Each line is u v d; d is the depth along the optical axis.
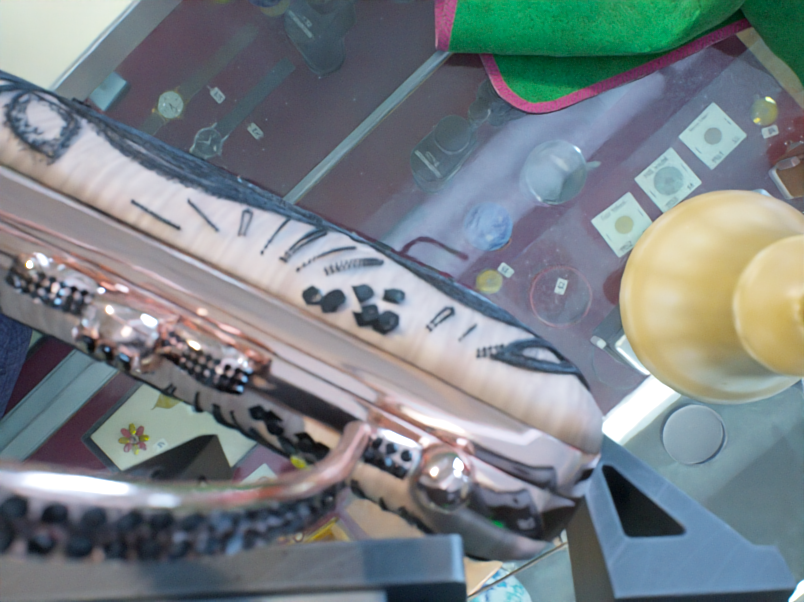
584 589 0.130
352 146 0.673
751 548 0.112
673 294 0.215
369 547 0.091
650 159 0.657
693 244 0.215
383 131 0.672
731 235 0.206
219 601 0.088
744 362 0.194
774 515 1.200
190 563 0.091
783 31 0.213
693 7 0.202
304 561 0.090
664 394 0.677
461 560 0.089
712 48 0.646
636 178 0.657
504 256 0.673
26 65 0.250
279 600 0.088
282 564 0.089
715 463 1.200
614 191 0.662
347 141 0.670
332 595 0.088
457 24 0.218
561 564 1.231
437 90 0.666
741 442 1.194
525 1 0.214
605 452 0.132
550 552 0.222
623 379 0.674
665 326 0.220
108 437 0.704
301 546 0.092
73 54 0.249
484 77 0.662
